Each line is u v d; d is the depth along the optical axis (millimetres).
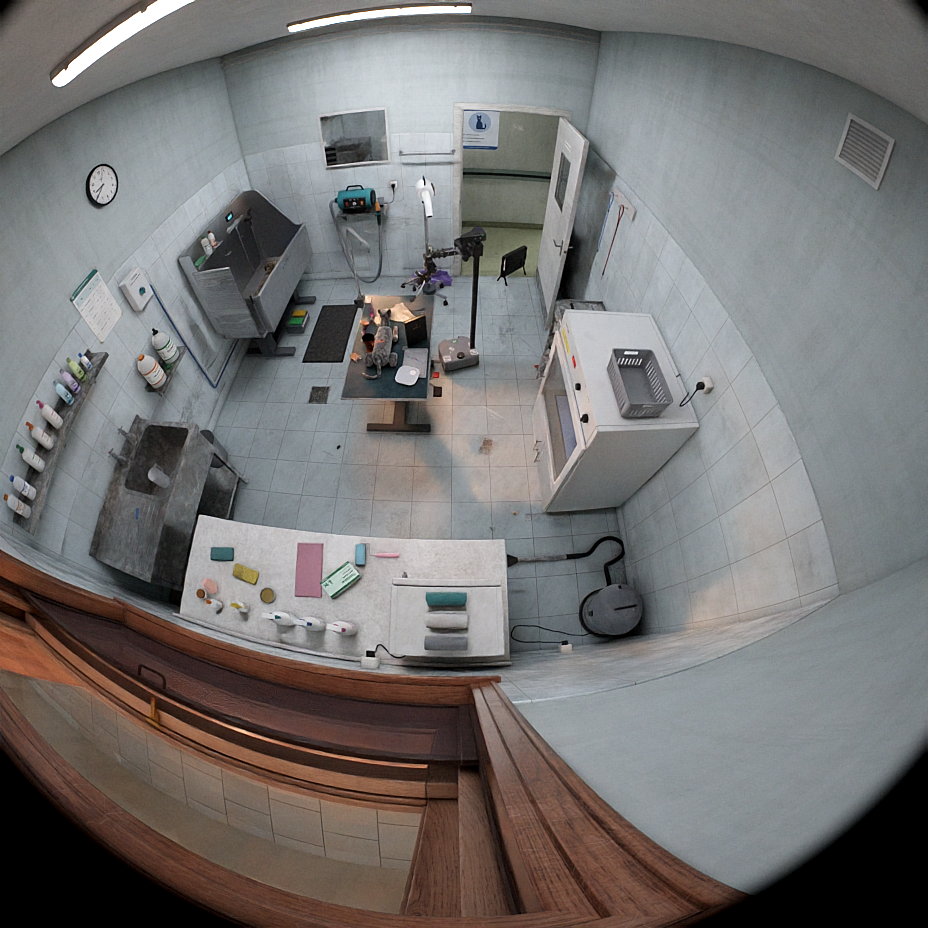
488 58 2449
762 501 1137
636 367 1880
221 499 2401
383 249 4138
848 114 471
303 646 1302
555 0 1120
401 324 2862
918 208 344
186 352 2594
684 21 840
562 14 1566
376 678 848
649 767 189
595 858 63
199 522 1625
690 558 1594
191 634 837
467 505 2697
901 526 444
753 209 1143
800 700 179
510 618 2166
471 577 1568
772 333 1136
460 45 2346
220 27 889
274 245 3703
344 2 1122
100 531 1440
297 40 2107
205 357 2884
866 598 399
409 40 2286
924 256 371
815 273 865
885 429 576
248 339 3681
